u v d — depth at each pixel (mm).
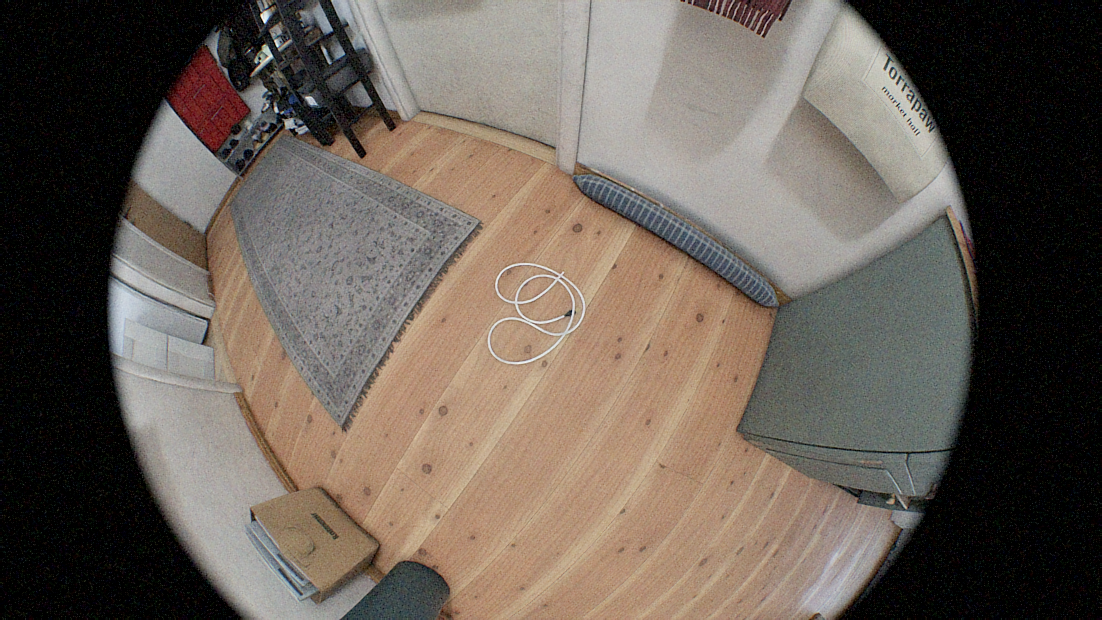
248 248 828
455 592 457
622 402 627
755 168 413
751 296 655
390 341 678
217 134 586
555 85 583
